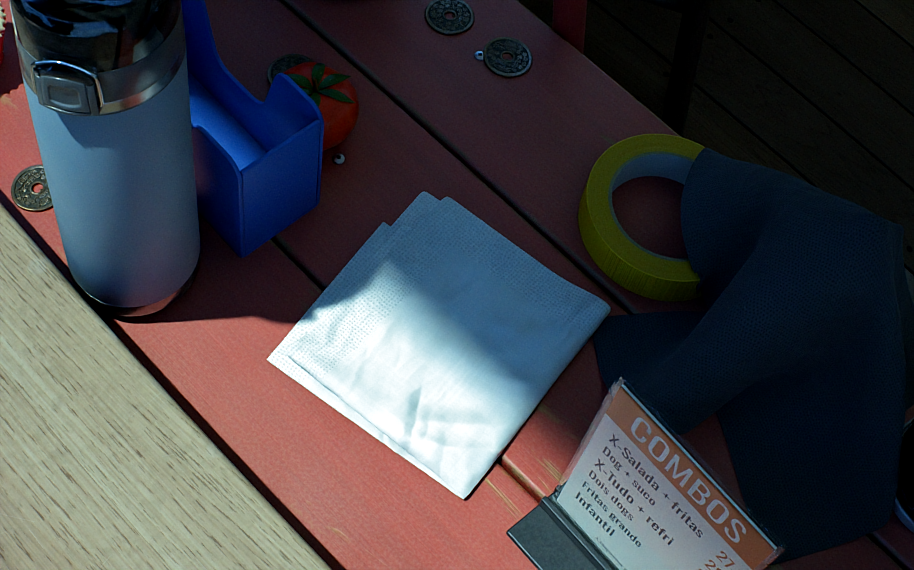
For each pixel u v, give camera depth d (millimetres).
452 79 843
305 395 720
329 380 716
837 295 672
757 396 744
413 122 822
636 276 764
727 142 2060
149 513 623
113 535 615
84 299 682
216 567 615
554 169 817
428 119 825
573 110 843
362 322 742
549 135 830
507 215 796
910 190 2063
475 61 853
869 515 710
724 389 692
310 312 744
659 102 2082
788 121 2100
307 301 749
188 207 670
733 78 2130
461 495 696
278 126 755
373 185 794
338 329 738
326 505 690
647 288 770
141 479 632
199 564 614
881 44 2222
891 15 2263
